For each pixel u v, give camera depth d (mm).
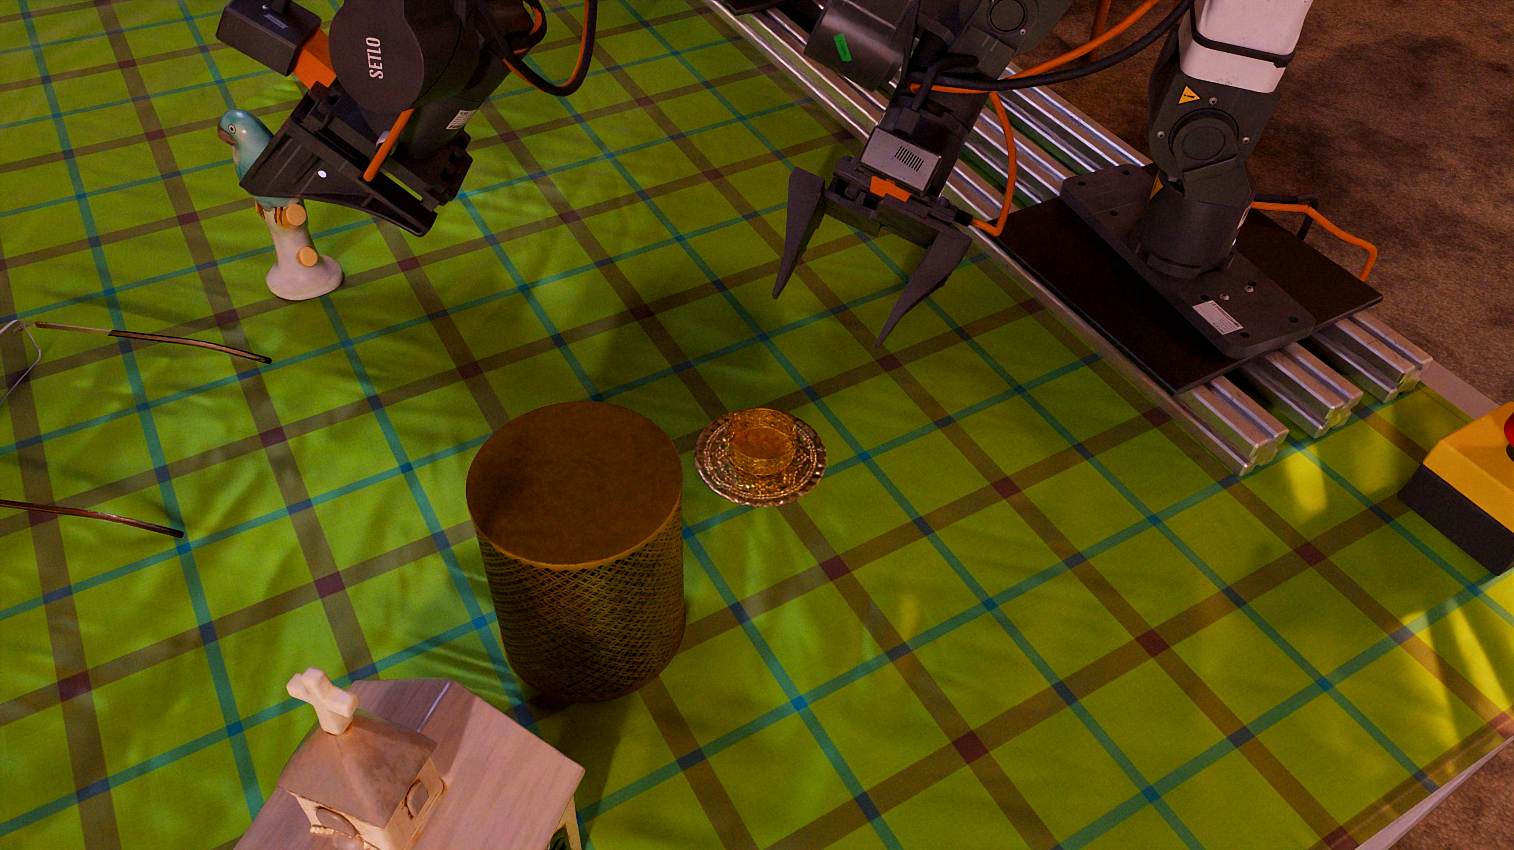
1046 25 646
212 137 896
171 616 587
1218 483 681
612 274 797
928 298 792
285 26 638
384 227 824
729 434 676
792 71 985
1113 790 540
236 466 660
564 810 443
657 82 984
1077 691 577
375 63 566
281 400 698
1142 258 758
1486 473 622
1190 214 716
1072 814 531
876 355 749
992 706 569
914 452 689
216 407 692
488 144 906
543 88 681
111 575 604
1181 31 678
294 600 597
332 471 660
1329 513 668
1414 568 641
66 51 977
